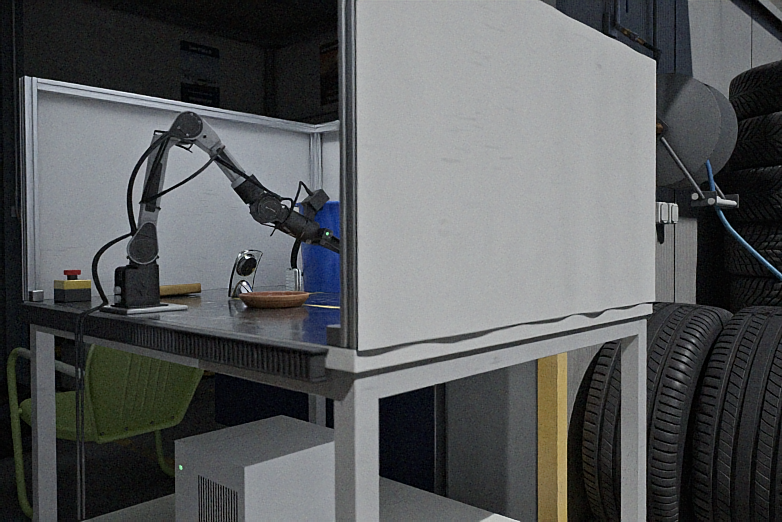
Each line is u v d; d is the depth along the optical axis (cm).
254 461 141.5
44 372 170.5
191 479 152.4
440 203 98.6
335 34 752.0
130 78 706.0
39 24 640.7
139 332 122.4
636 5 234.3
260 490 140.8
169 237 201.8
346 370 88.6
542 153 120.1
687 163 194.1
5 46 453.6
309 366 89.2
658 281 250.3
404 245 93.4
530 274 118.1
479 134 106.0
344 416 90.5
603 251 138.7
